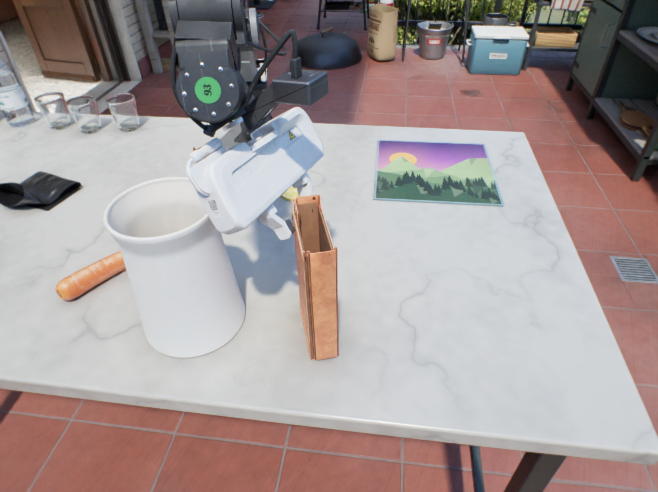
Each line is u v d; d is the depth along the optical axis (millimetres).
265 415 546
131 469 1228
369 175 951
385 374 574
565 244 767
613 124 2555
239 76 448
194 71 407
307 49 3709
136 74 3555
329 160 1004
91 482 1202
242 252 764
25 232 817
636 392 548
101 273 696
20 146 1082
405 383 564
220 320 589
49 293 695
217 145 469
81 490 1186
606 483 1179
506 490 763
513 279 704
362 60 3880
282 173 520
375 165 983
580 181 2328
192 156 444
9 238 804
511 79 3479
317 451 1262
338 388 560
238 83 415
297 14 5198
